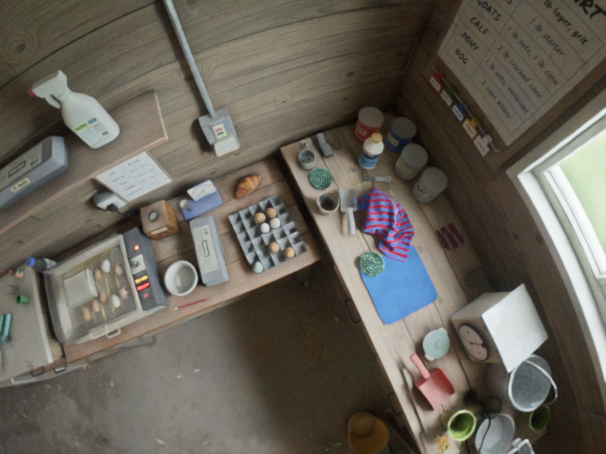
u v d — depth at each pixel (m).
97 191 0.987
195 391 1.805
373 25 0.798
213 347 1.884
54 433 1.659
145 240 1.189
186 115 0.874
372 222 1.121
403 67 1.062
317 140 1.272
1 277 1.086
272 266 1.196
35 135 0.619
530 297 0.913
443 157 1.125
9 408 1.677
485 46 0.658
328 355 1.878
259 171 1.326
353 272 1.131
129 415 1.741
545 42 0.484
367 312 1.093
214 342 1.893
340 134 1.288
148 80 0.679
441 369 1.035
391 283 1.116
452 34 0.744
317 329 1.921
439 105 1.000
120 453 1.660
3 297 1.061
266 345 1.893
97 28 0.473
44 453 1.602
